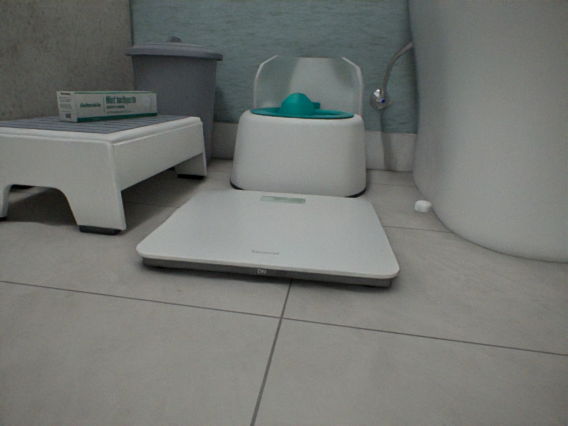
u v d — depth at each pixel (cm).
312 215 59.7
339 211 62.2
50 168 54.4
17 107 71.9
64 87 83.5
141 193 76.4
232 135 111.3
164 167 68.3
